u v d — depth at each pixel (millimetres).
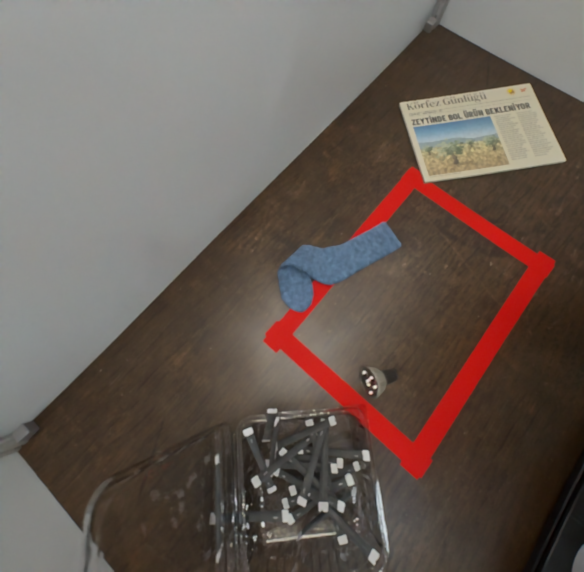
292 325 453
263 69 326
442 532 382
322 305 463
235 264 480
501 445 410
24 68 174
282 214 506
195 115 292
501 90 575
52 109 197
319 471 372
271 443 369
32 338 313
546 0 509
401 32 551
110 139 239
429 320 457
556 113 569
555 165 537
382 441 409
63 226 256
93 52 195
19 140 194
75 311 337
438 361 440
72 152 223
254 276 475
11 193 209
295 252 464
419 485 396
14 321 281
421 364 439
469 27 603
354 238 489
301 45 351
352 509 387
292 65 361
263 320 455
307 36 349
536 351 446
